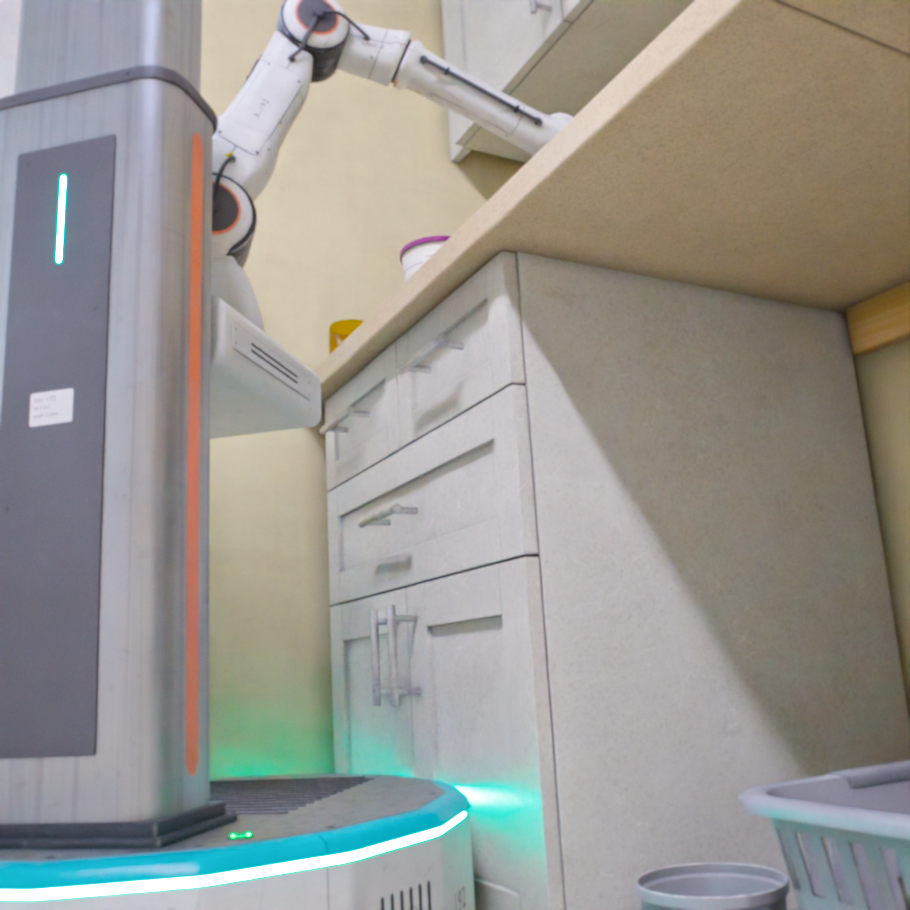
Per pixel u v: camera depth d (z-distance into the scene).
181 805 0.790
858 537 1.251
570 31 1.561
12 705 0.798
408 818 0.838
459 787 1.114
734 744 1.069
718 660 1.086
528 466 1.024
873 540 1.264
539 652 0.976
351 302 1.757
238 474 1.578
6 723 0.796
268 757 1.492
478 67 1.824
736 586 1.126
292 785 1.119
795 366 1.270
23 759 0.787
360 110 1.869
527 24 1.657
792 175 0.946
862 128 0.866
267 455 1.610
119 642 0.790
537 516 1.015
